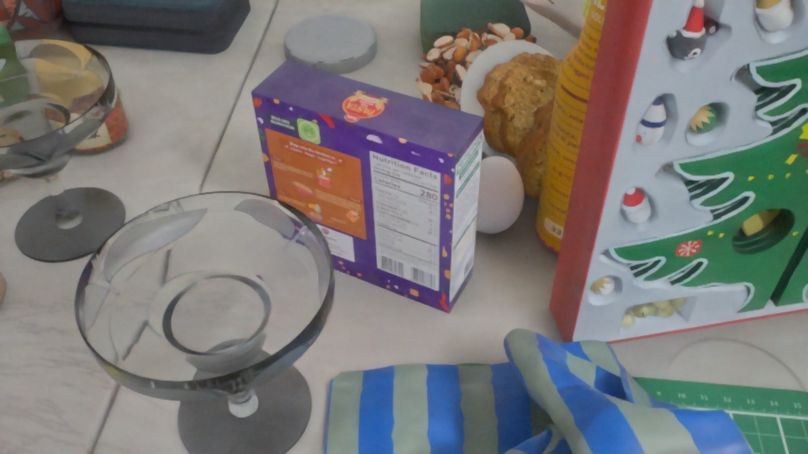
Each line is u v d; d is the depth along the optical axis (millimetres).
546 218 507
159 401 441
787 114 361
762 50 329
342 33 701
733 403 431
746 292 455
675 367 453
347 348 466
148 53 706
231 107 647
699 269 433
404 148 406
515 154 551
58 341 472
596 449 314
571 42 710
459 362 457
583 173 394
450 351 463
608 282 428
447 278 460
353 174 439
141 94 660
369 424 414
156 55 704
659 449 308
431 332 474
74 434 426
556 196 487
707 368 452
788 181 395
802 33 327
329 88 435
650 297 441
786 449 411
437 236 440
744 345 464
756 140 366
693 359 457
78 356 464
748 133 363
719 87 339
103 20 695
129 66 691
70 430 428
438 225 433
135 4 685
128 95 659
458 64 608
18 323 483
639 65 322
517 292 496
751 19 317
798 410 427
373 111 419
